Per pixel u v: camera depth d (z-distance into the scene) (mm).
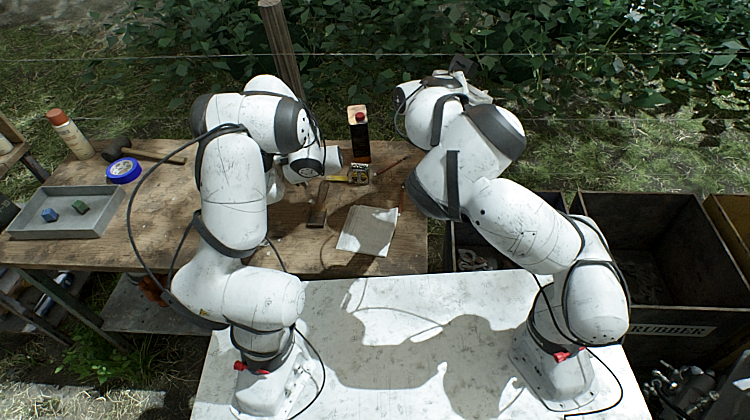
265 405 899
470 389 958
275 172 1258
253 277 738
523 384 960
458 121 664
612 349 1004
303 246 1296
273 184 1224
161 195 1477
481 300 1109
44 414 1798
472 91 1156
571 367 894
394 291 1139
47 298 1977
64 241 1355
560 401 922
